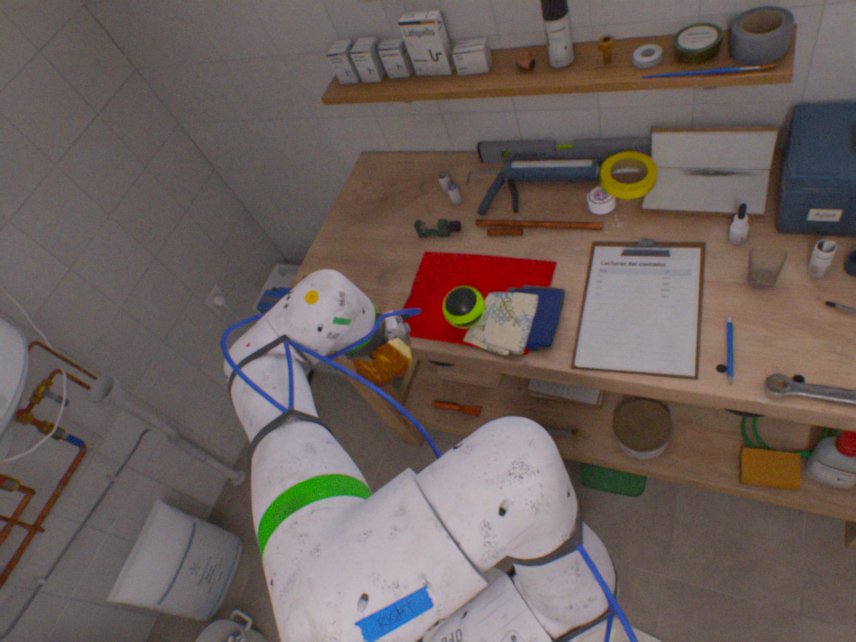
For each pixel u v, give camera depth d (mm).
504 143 1489
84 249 1695
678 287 1173
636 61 1127
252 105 1733
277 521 553
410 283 1404
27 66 1500
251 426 717
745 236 1171
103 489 1847
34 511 1659
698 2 1087
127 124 1765
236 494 2283
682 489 1801
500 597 820
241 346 834
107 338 1794
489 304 1282
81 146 1649
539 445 505
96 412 1792
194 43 1597
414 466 2116
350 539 497
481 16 1253
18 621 1658
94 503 1824
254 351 813
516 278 1311
